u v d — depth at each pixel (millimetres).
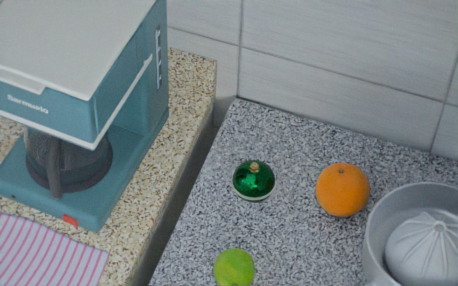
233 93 1591
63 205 1401
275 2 1415
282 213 1453
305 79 1513
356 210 1420
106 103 1264
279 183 1484
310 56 1473
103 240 1417
